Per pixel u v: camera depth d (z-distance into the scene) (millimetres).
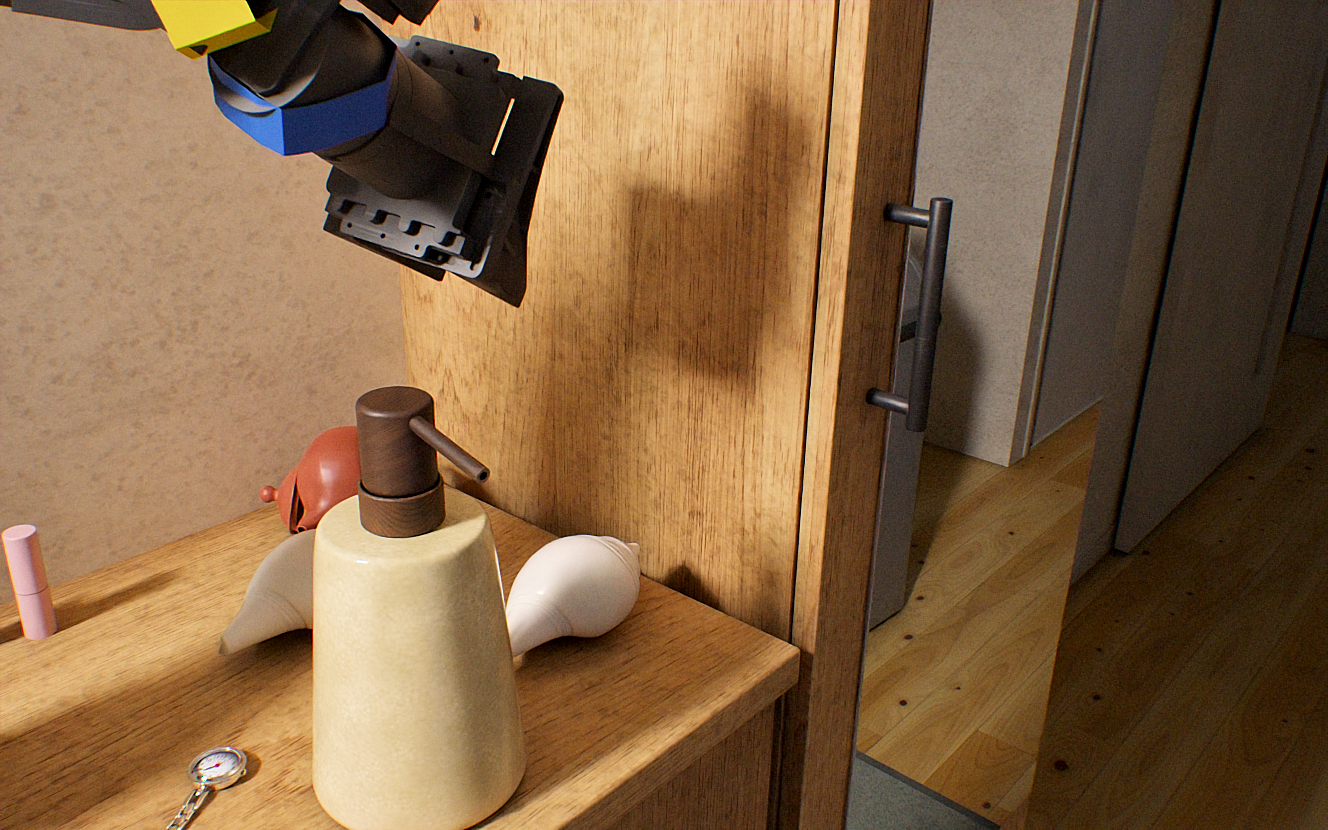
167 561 788
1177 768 1915
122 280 739
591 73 714
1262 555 2579
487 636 542
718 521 753
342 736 539
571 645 706
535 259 795
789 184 643
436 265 552
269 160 793
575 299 781
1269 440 3168
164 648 695
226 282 794
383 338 908
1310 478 2951
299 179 815
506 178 546
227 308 800
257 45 444
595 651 701
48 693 652
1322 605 2391
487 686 547
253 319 817
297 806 574
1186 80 2149
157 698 650
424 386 923
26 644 695
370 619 514
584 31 708
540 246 788
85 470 754
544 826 564
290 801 577
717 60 650
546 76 740
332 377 882
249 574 774
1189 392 2580
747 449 719
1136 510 2517
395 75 483
